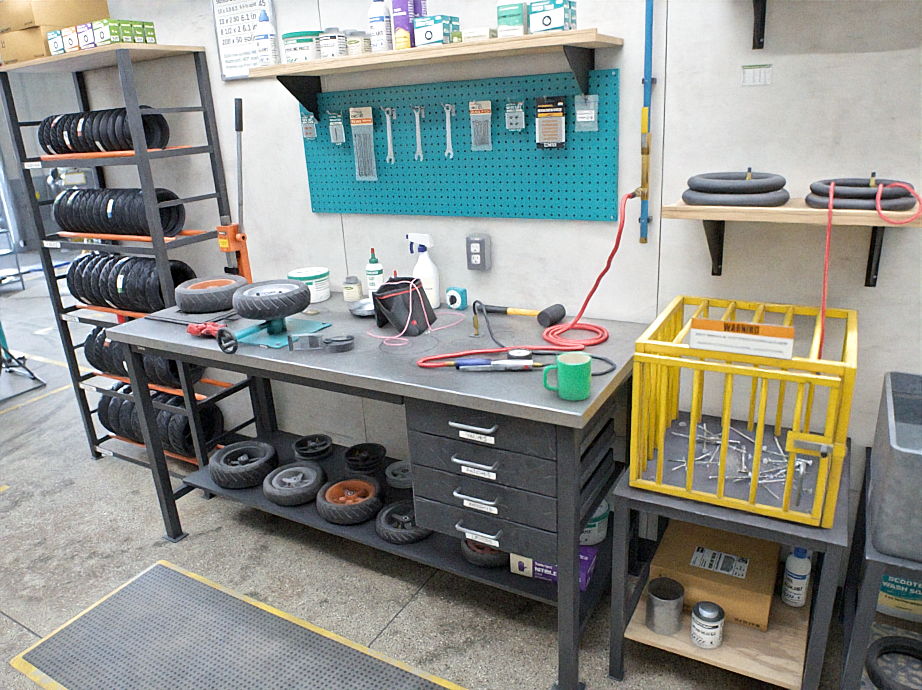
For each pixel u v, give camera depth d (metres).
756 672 1.694
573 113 1.998
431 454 1.833
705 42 1.779
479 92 2.124
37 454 3.461
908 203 1.493
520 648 2.043
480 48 1.849
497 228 2.269
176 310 2.528
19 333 5.641
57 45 2.576
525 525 1.751
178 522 2.683
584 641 2.054
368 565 2.467
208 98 2.704
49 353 5.070
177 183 2.994
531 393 1.649
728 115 1.809
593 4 1.890
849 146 1.690
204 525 2.768
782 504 1.607
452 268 2.409
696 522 1.630
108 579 2.458
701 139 1.862
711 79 1.801
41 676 2.007
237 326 2.331
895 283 1.734
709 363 1.518
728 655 1.754
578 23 1.927
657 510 1.673
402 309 2.113
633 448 1.679
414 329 2.112
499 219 2.254
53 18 2.627
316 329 2.218
